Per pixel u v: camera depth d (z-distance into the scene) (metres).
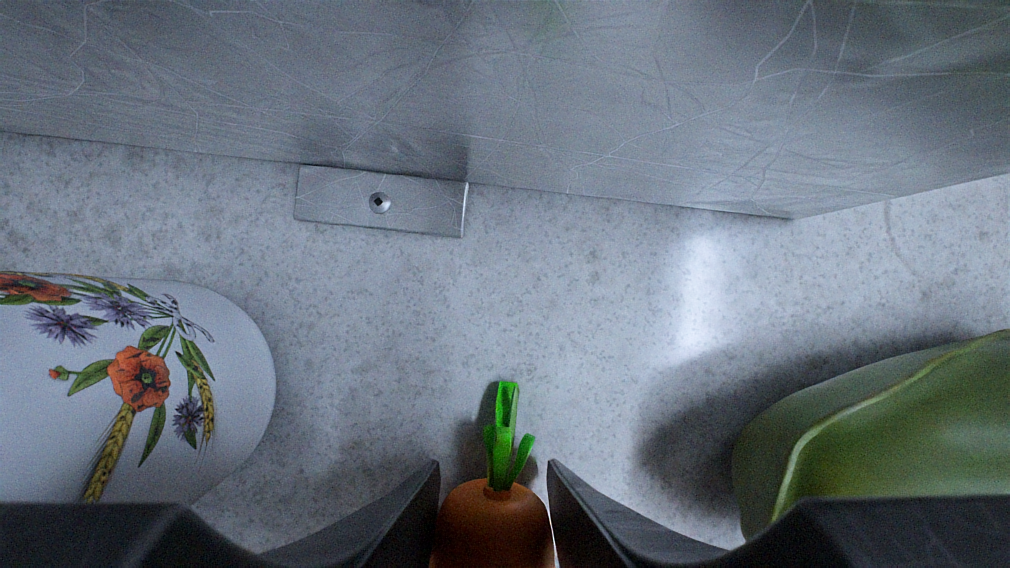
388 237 0.144
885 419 0.101
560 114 0.080
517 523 0.112
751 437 0.118
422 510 0.104
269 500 0.143
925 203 0.146
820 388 0.119
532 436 0.124
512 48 0.060
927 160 0.082
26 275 0.084
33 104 0.109
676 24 0.051
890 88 0.059
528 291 0.144
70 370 0.071
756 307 0.145
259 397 0.122
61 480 0.064
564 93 0.072
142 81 0.086
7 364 0.062
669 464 0.144
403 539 0.086
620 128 0.084
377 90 0.079
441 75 0.070
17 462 0.059
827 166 0.092
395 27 0.058
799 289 0.145
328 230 0.144
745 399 0.144
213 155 0.144
